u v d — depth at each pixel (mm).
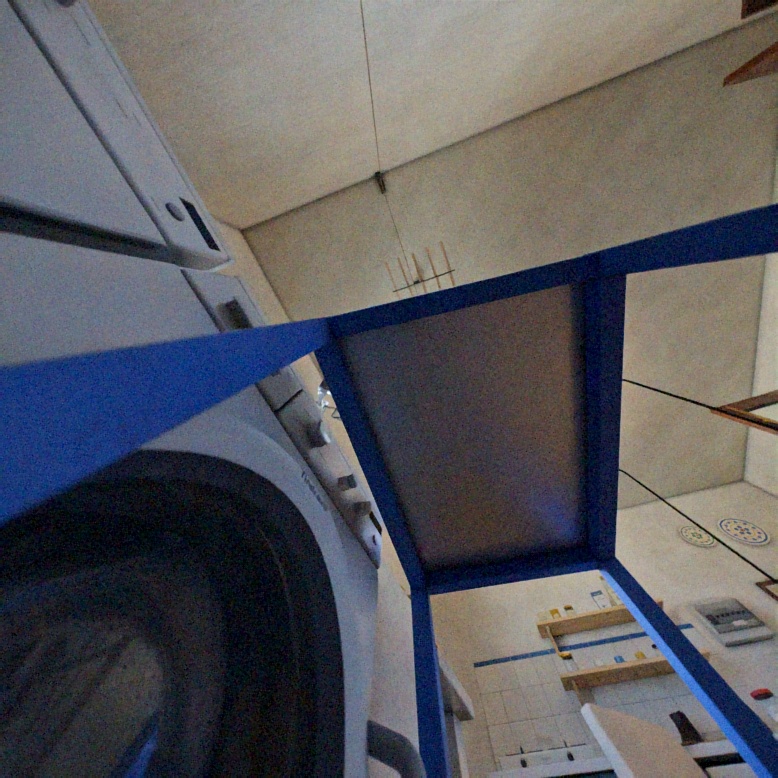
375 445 442
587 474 483
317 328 299
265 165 1272
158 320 234
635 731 1088
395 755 211
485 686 1932
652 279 1973
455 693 812
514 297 371
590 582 2312
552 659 1949
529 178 1735
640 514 2709
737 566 2097
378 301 2014
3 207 165
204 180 1230
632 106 1606
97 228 213
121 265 220
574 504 515
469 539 548
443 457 471
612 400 394
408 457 470
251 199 1508
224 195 1389
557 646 2007
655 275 1963
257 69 831
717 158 1705
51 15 238
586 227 1843
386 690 471
